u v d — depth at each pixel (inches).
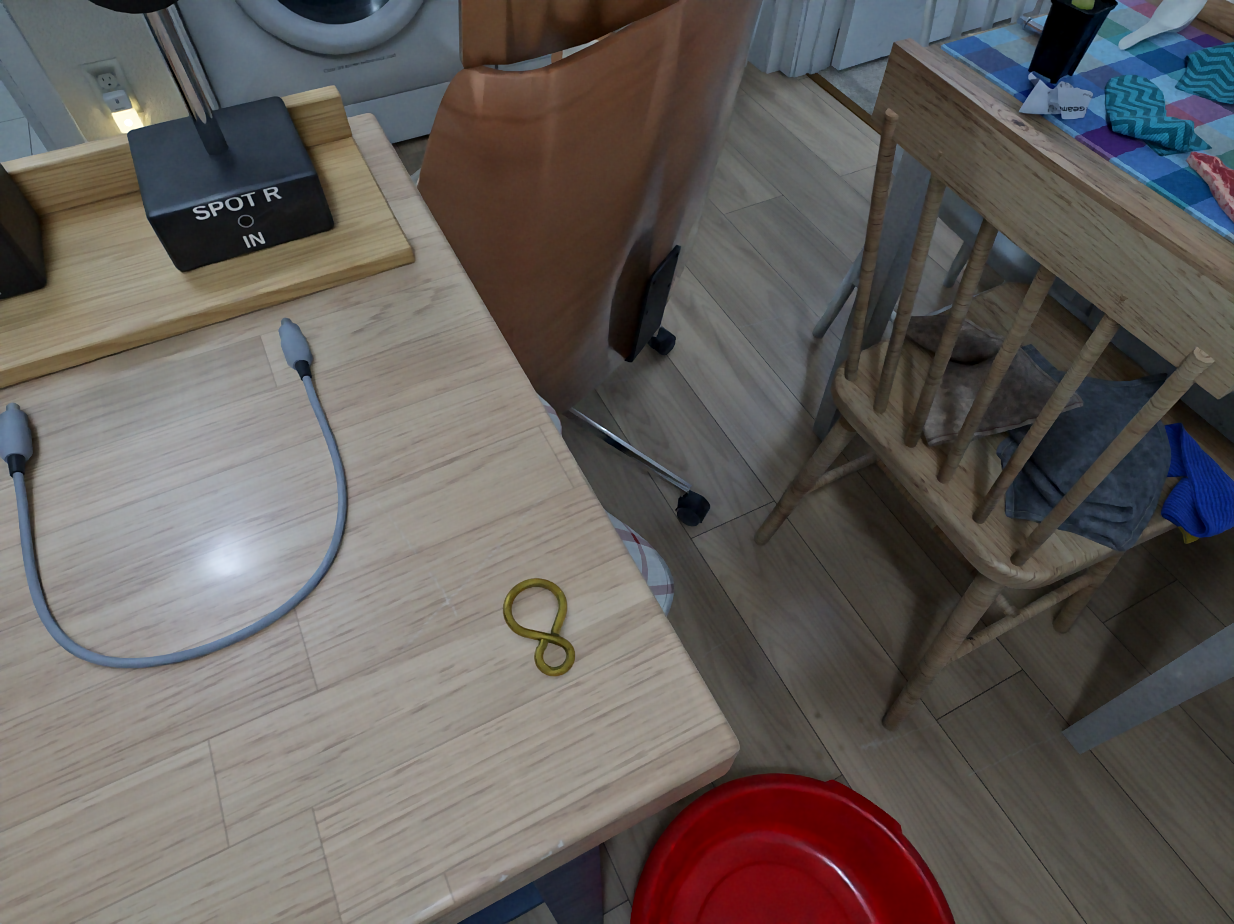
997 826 43.55
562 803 11.14
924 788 44.70
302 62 70.92
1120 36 37.25
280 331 16.08
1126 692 40.70
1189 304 20.26
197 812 11.03
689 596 51.68
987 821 43.69
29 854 10.70
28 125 83.65
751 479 57.27
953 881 41.92
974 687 48.21
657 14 24.66
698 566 53.00
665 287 41.22
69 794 11.15
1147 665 49.14
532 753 11.54
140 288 16.70
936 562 53.34
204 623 12.71
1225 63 35.15
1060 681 48.48
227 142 17.21
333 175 19.15
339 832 10.89
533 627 12.72
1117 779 45.08
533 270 28.69
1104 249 21.73
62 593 13.00
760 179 79.05
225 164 16.73
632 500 56.10
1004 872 42.19
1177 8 37.67
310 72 71.87
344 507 13.89
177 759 11.45
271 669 12.26
